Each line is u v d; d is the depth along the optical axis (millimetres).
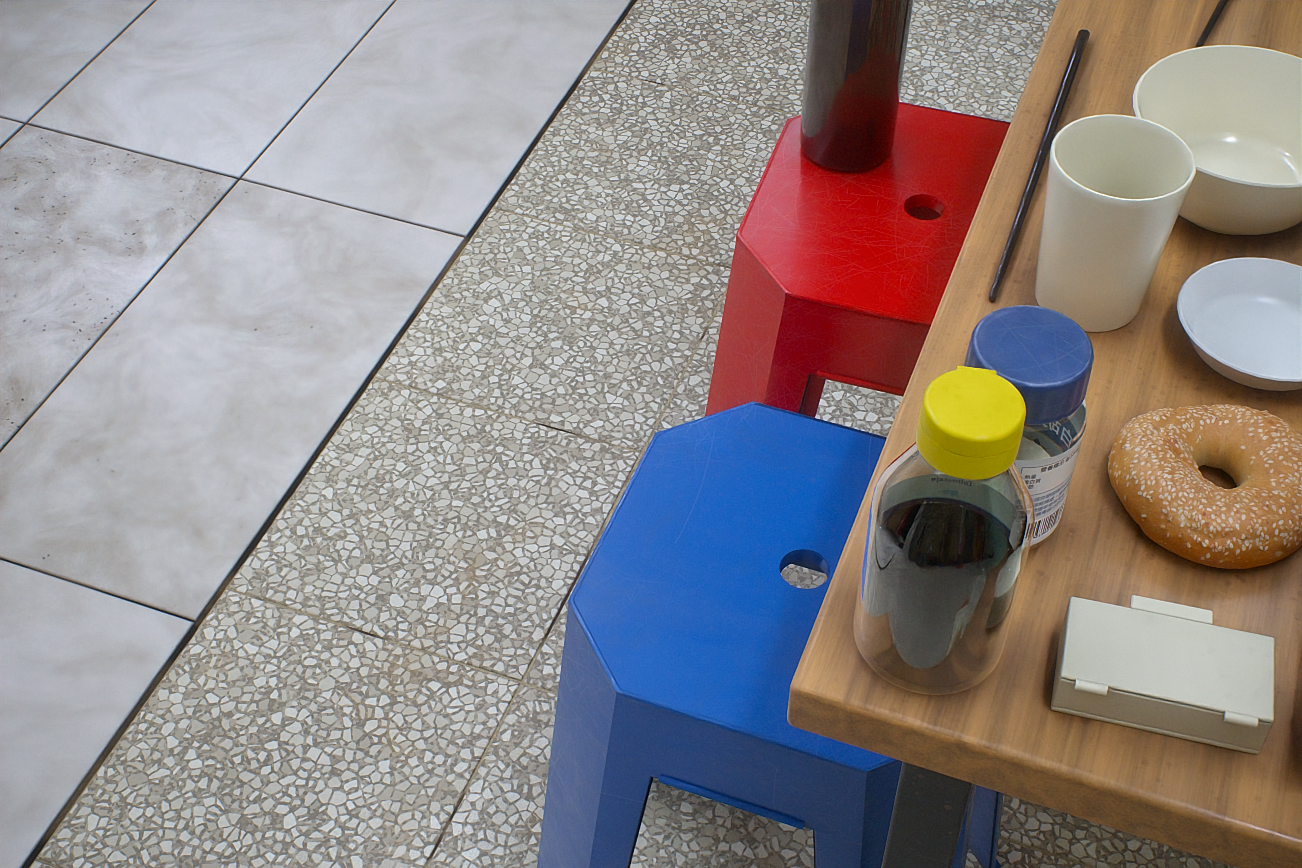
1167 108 891
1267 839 636
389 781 1503
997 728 665
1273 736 664
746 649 1036
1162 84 883
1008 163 909
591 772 1095
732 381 1370
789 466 1139
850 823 1014
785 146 1378
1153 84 877
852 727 681
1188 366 804
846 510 1113
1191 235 870
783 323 1277
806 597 1064
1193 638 667
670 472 1135
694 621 1050
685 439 1155
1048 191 787
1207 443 747
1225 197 827
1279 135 896
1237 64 891
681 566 1080
